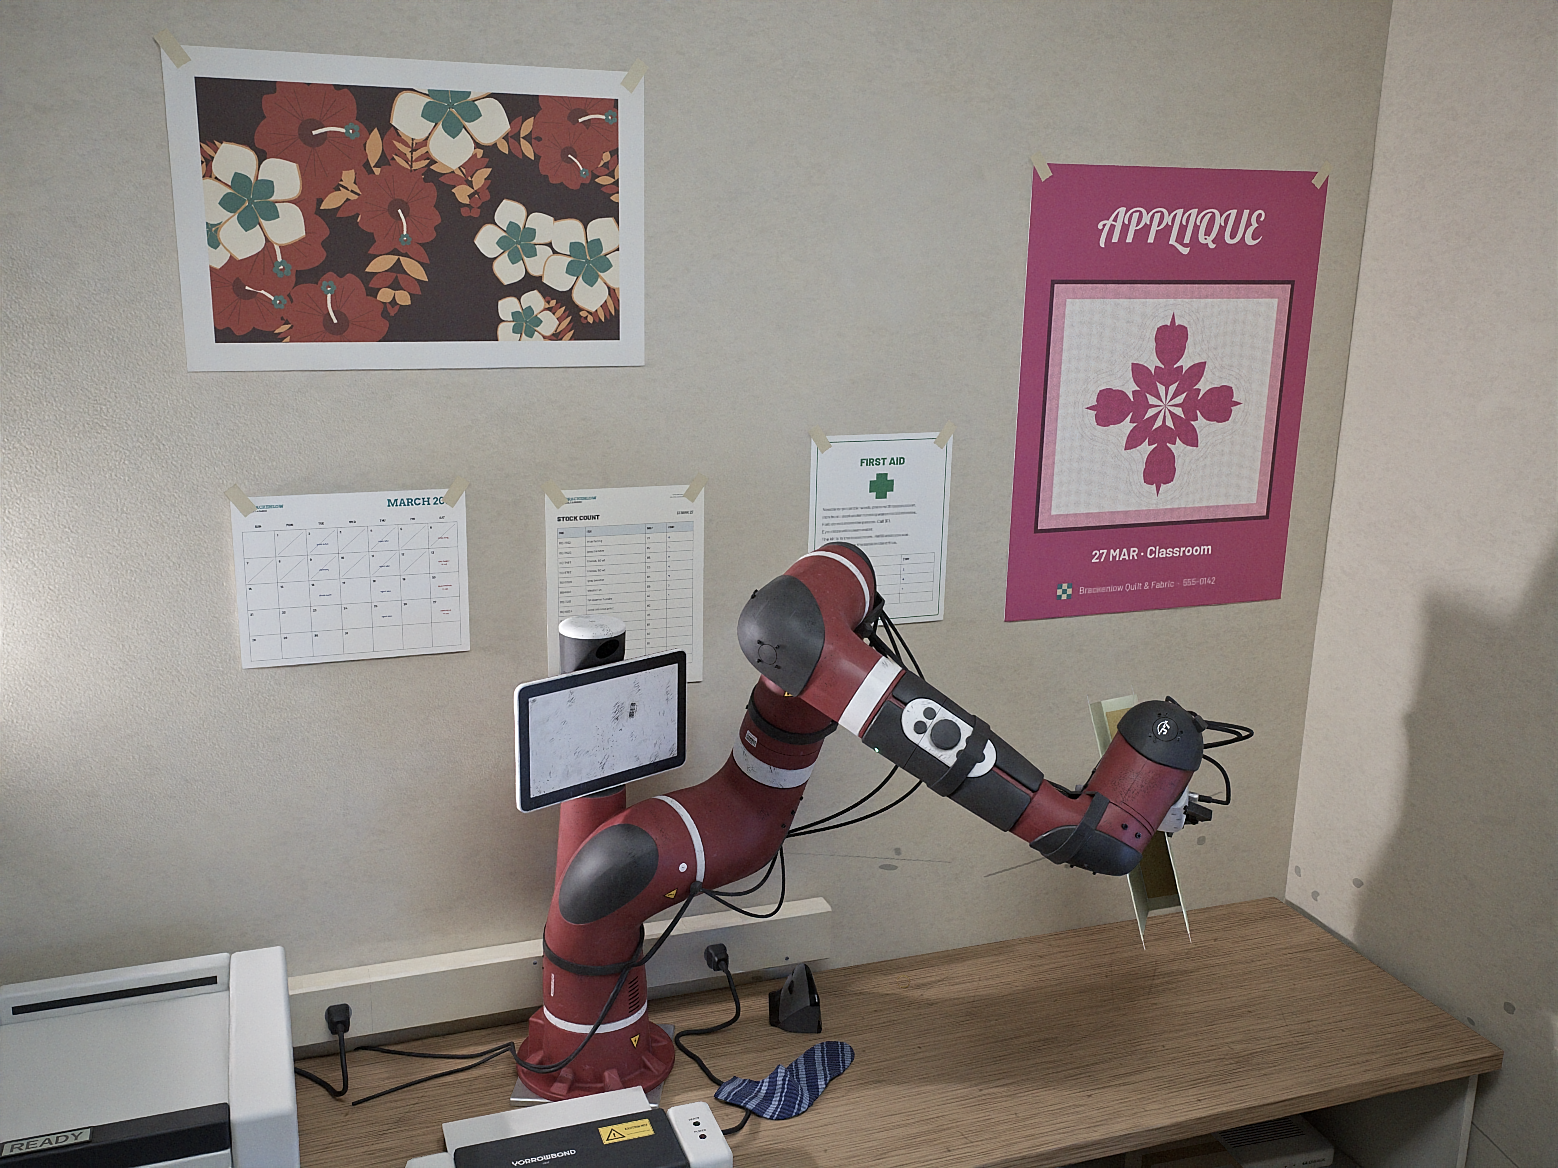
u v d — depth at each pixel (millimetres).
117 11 1603
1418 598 2177
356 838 1917
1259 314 2202
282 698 1840
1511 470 2004
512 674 1937
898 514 2073
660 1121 1728
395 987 1942
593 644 1767
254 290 1713
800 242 1931
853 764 2151
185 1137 1468
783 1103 1869
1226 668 2347
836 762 2140
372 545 1830
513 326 1825
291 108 1680
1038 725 2248
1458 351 2077
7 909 1788
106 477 1710
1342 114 2172
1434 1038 2075
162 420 1716
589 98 1791
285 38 1665
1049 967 2239
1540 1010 2020
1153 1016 2111
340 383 1774
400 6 1697
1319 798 2409
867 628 1667
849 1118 1857
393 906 1957
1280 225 2177
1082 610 2221
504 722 1949
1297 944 2331
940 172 1975
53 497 1696
